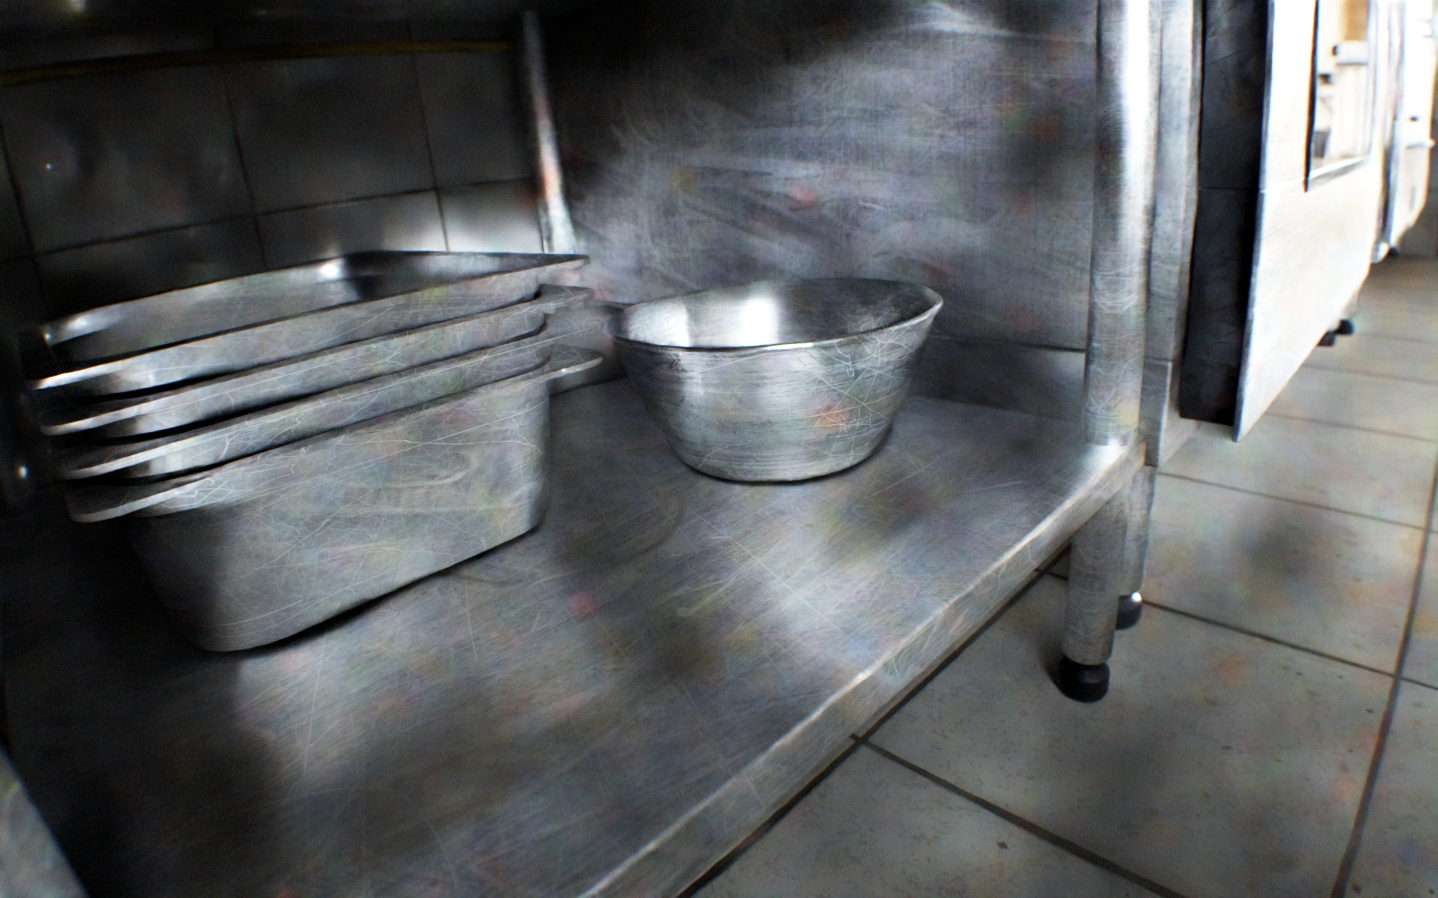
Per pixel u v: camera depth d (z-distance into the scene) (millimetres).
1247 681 573
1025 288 591
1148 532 630
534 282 427
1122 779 502
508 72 905
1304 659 586
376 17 734
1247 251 491
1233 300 507
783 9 664
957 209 610
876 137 641
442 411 378
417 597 406
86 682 351
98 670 361
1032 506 437
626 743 289
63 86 611
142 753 301
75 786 282
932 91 593
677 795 263
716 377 445
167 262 702
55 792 279
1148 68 423
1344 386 1155
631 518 472
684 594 384
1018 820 483
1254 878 415
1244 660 596
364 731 308
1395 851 409
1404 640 585
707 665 329
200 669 357
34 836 134
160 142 677
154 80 661
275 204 760
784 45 675
